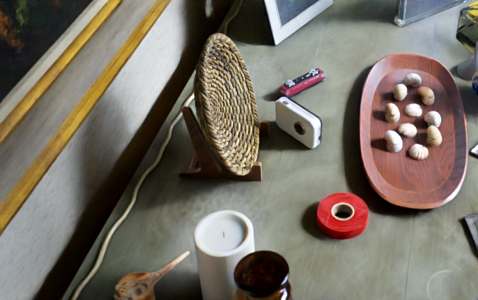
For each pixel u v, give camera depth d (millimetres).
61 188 914
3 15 705
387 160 1039
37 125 771
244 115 1057
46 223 887
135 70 1101
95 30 871
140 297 792
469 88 1210
